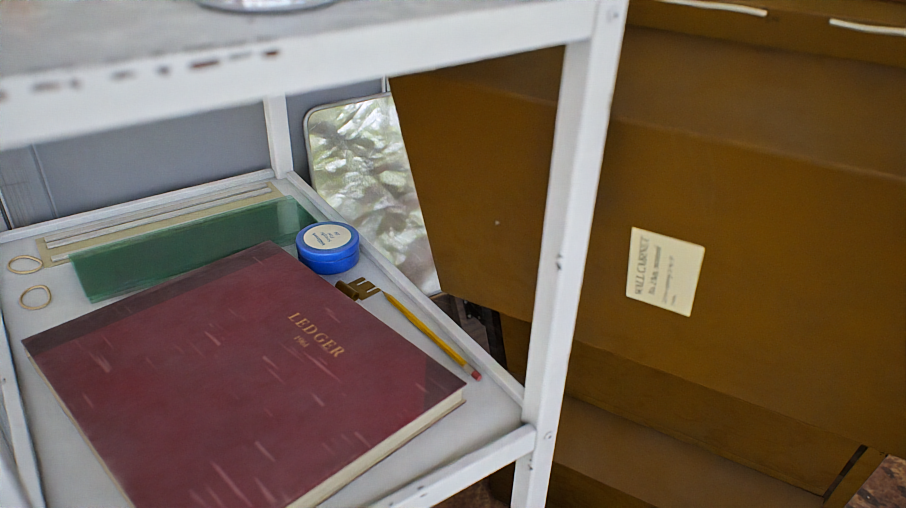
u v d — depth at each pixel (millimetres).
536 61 514
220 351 645
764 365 583
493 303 731
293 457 544
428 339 704
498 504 1249
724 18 487
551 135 506
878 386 533
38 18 353
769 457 890
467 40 358
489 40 366
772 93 455
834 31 457
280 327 676
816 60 470
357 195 1133
